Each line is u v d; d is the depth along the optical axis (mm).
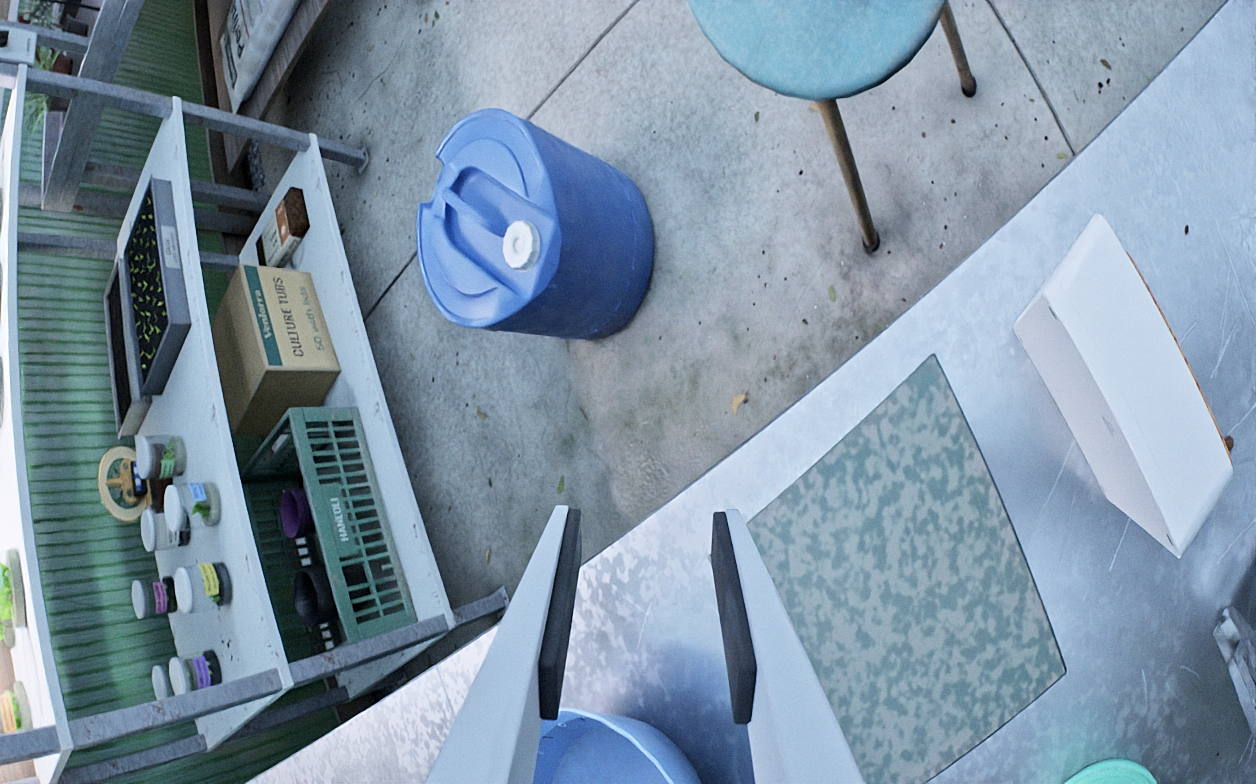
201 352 1147
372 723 490
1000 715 258
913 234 1064
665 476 1322
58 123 1434
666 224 1320
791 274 1187
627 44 1364
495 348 1547
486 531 1562
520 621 73
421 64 1690
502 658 67
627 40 1364
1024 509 259
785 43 596
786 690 61
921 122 1048
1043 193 253
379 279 1762
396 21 1750
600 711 381
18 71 921
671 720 356
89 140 1302
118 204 1618
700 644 348
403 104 1723
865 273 1113
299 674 1040
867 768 293
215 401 1117
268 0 1607
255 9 1644
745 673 67
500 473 1539
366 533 1383
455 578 1616
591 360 1412
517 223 1056
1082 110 876
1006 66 953
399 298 1718
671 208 1314
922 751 278
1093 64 855
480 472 1571
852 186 882
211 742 1182
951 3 1002
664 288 1324
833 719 56
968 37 989
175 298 1159
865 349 303
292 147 1599
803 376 1176
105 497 1135
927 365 283
